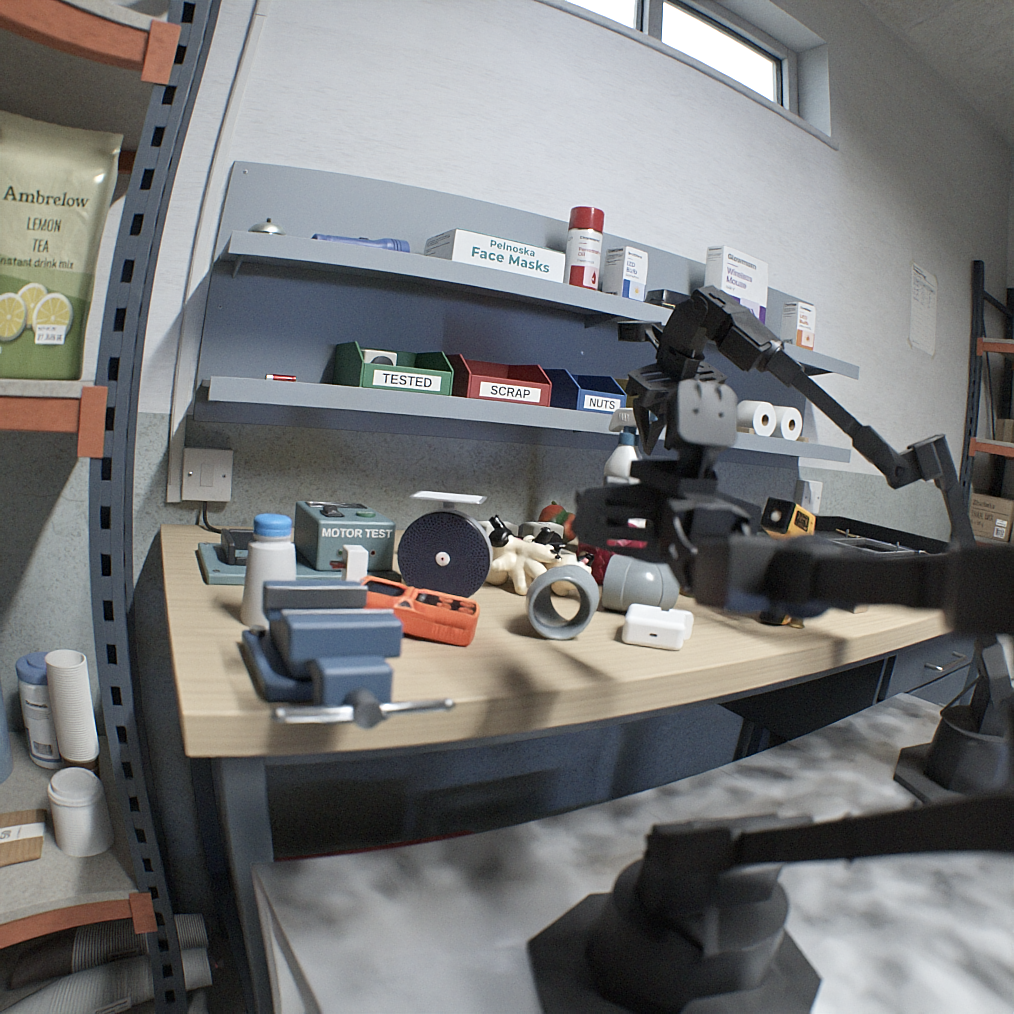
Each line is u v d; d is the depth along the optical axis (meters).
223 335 1.055
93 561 0.615
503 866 0.535
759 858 0.302
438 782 1.413
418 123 1.155
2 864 0.647
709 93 1.466
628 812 0.643
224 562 0.828
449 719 0.560
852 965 0.392
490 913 0.465
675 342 0.823
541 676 0.634
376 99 1.106
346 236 1.125
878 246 1.878
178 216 0.985
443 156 1.193
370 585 0.712
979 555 0.161
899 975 0.382
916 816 0.199
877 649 0.884
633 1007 0.348
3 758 0.800
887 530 1.516
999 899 0.462
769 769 0.744
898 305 1.968
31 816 0.732
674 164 1.446
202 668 0.535
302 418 1.147
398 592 0.712
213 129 0.976
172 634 0.595
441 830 1.438
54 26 0.499
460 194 1.224
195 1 0.548
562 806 1.596
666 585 0.852
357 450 1.219
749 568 0.342
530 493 1.404
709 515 0.469
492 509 1.369
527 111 1.254
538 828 0.603
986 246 2.317
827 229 1.738
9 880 0.633
